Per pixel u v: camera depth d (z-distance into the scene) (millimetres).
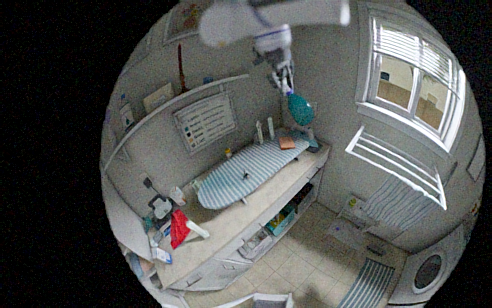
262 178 560
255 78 758
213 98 589
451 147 234
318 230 1254
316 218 1374
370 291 548
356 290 618
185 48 254
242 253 801
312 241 1156
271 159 663
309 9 62
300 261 984
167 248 272
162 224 360
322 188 1344
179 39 174
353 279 740
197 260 302
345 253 1002
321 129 954
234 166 623
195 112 534
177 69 301
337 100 729
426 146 412
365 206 561
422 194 284
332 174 1130
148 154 339
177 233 367
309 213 1431
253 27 103
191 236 386
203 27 66
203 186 509
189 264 268
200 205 536
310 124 1001
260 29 114
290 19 87
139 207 275
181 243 336
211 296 484
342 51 494
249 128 947
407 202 350
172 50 190
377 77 520
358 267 839
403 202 373
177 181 576
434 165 389
